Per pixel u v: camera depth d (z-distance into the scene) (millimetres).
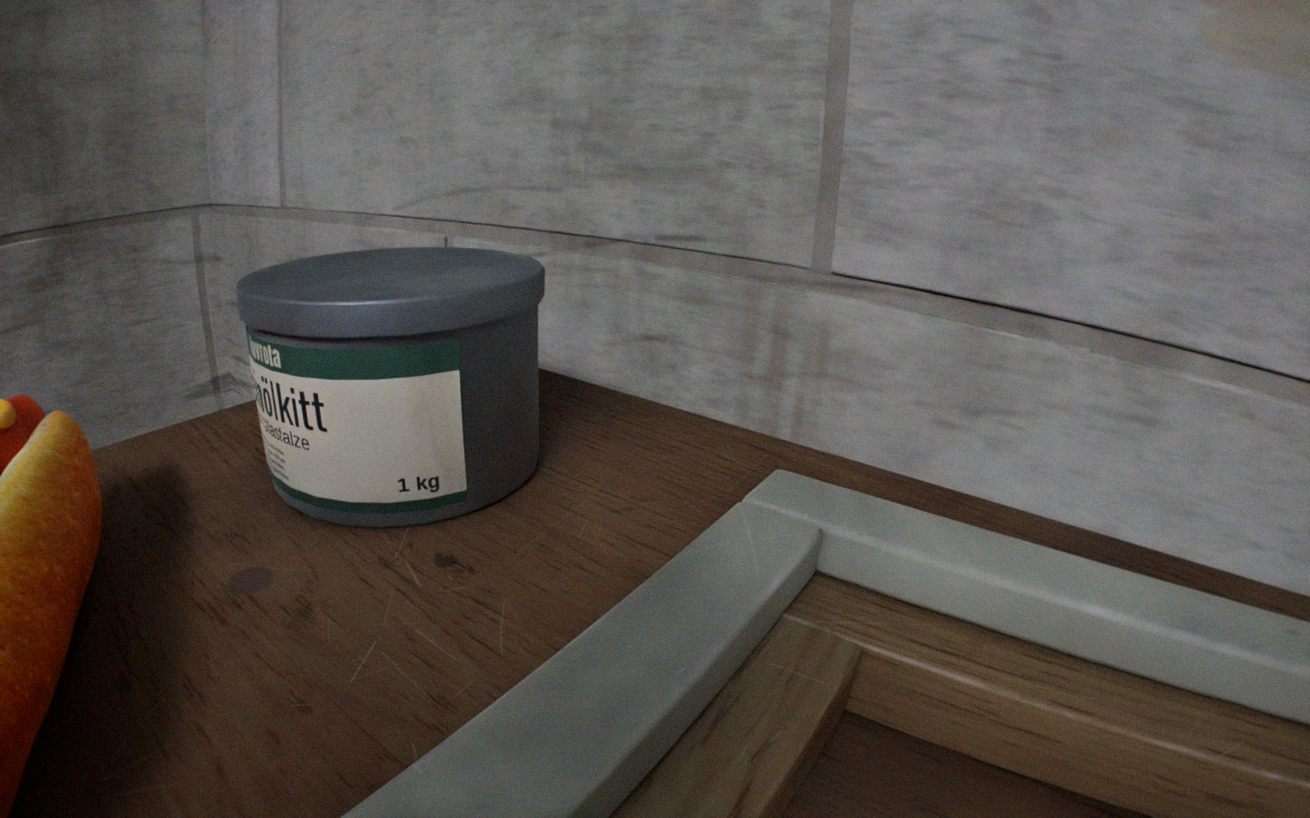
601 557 193
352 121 462
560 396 314
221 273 684
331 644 149
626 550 197
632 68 314
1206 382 204
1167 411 215
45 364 555
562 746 88
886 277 272
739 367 326
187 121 615
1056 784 112
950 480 277
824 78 262
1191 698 107
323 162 499
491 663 149
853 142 263
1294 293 176
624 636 111
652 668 104
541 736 89
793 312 301
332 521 199
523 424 223
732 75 285
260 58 526
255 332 187
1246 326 190
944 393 269
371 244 482
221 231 658
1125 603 118
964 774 119
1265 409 191
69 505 137
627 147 329
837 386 298
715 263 321
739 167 297
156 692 125
